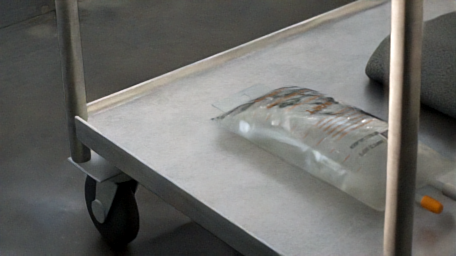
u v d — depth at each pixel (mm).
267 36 1564
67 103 1396
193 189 1259
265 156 1310
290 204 1219
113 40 2048
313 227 1178
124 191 1439
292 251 1143
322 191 1236
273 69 1502
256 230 1181
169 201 1270
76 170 1664
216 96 1446
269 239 1165
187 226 1518
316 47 1551
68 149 1719
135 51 2002
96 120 1412
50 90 1893
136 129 1385
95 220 1499
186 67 1497
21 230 1535
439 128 1336
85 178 1643
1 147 1737
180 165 1305
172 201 1264
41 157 1703
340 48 1544
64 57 1369
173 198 1261
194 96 1450
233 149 1328
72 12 1345
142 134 1374
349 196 1224
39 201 1596
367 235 1157
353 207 1204
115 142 1336
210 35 2040
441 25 1464
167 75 1482
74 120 1402
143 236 1505
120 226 1445
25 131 1776
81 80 1385
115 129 1389
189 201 1235
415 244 1136
